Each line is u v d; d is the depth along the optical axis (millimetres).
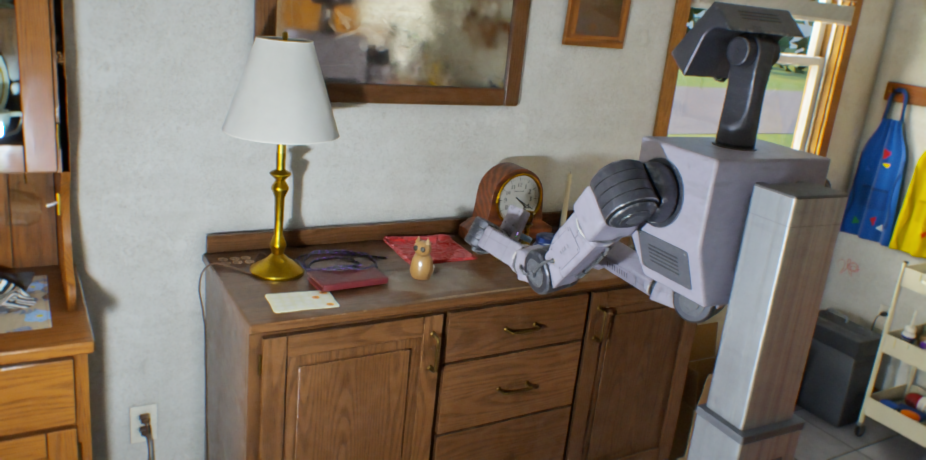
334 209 2228
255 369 1739
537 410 2217
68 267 1640
